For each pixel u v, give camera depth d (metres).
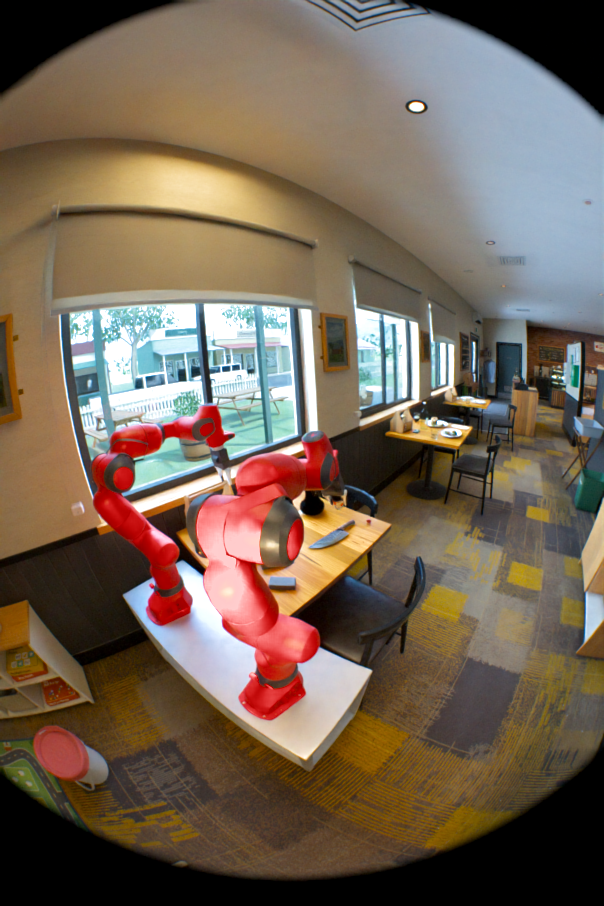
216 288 1.313
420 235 2.394
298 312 1.960
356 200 1.796
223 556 0.417
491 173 0.954
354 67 0.369
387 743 0.629
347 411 2.356
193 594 1.041
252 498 0.440
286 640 0.485
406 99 0.534
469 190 1.280
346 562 1.061
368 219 2.158
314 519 1.403
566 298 3.191
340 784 0.446
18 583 0.751
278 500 0.437
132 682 0.948
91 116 0.385
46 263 0.712
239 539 0.399
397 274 2.753
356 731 0.733
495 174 0.945
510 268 2.758
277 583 0.946
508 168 0.809
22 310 0.696
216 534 0.414
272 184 1.414
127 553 1.206
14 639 0.511
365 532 1.248
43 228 0.633
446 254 2.843
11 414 0.732
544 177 0.681
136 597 0.984
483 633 1.098
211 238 1.220
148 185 0.908
